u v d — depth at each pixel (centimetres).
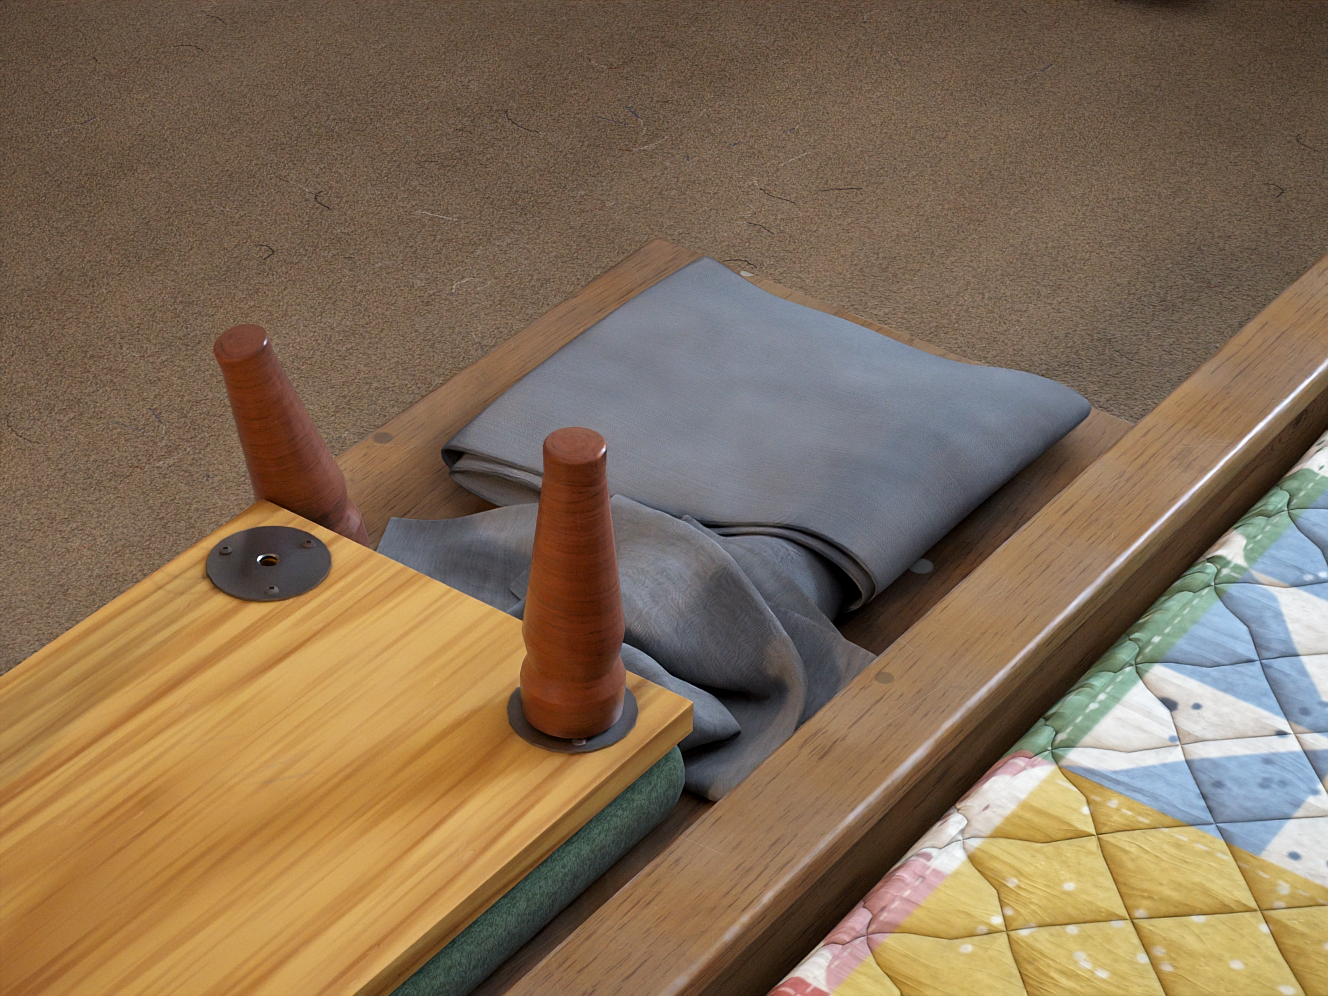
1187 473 152.4
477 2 328.4
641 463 175.2
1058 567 146.1
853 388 179.8
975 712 138.4
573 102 311.6
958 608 143.4
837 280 286.1
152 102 309.6
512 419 178.5
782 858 129.6
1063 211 296.9
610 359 182.6
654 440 176.6
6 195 294.7
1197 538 157.4
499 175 299.8
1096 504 150.2
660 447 176.1
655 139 306.1
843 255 289.6
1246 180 302.4
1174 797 136.1
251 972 137.9
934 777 140.5
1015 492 180.1
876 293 284.4
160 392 269.0
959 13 329.0
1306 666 143.6
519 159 302.3
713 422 177.8
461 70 316.4
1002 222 295.0
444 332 277.6
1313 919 130.2
